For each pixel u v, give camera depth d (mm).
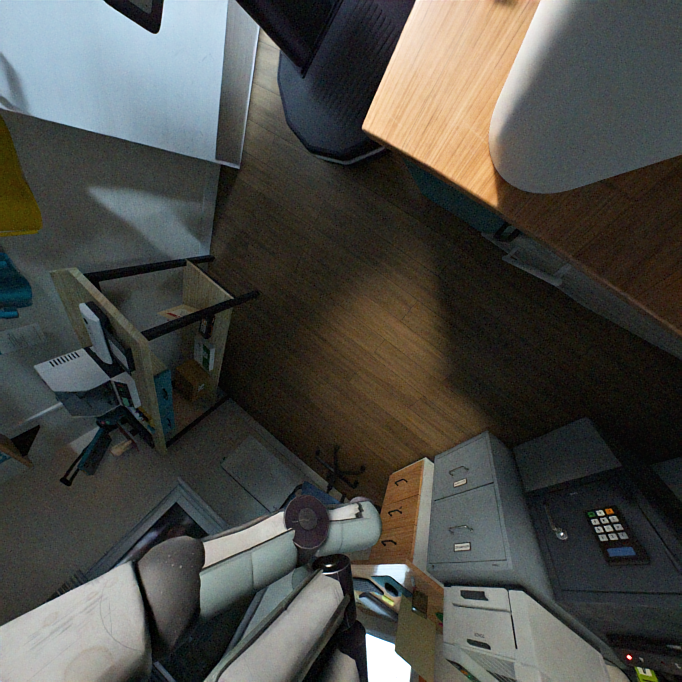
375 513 81
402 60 216
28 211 778
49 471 1553
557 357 966
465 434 1371
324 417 1963
